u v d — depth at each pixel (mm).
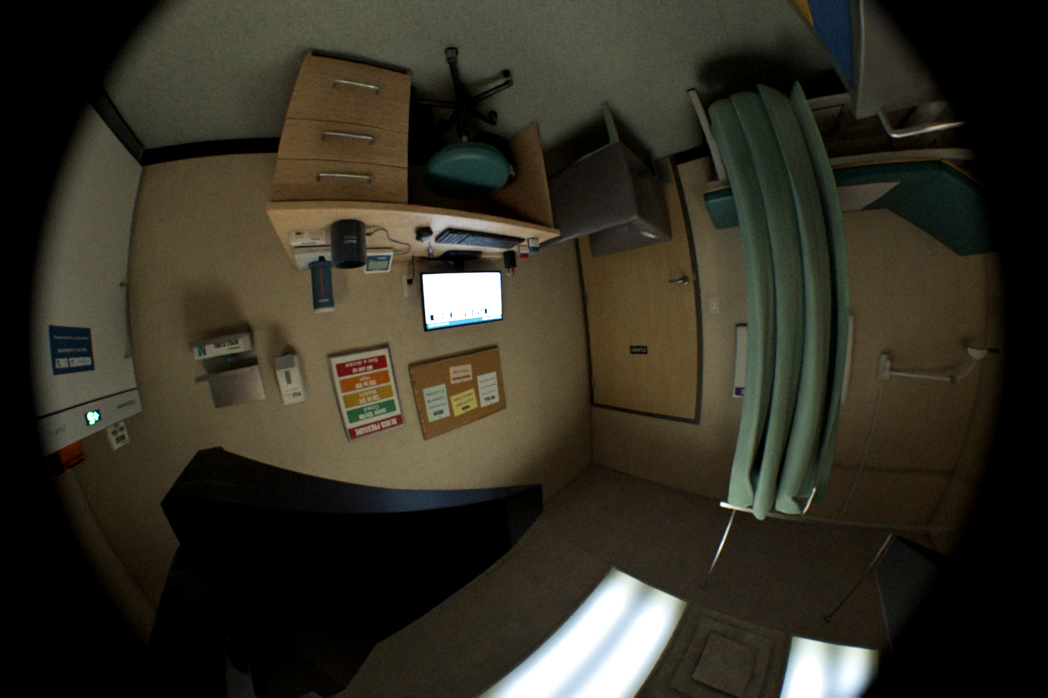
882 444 504
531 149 1184
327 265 832
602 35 554
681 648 539
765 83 543
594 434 2449
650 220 1122
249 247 710
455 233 930
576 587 1107
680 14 377
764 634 383
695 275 1515
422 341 1325
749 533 1039
